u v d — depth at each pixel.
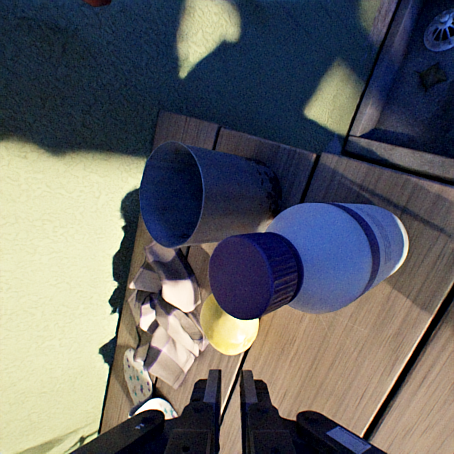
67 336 0.480
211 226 0.223
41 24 0.299
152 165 0.255
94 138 0.383
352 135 0.897
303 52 0.609
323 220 0.134
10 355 0.422
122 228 0.472
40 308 0.426
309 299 0.129
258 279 0.101
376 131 0.950
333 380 0.258
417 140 0.873
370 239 0.141
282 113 0.644
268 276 0.098
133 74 0.384
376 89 0.843
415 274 0.211
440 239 0.200
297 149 0.271
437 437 0.206
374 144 0.852
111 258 0.480
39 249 0.390
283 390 0.295
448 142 0.823
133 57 0.375
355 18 0.693
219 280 0.114
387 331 0.225
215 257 0.115
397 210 0.217
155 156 0.248
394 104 0.910
